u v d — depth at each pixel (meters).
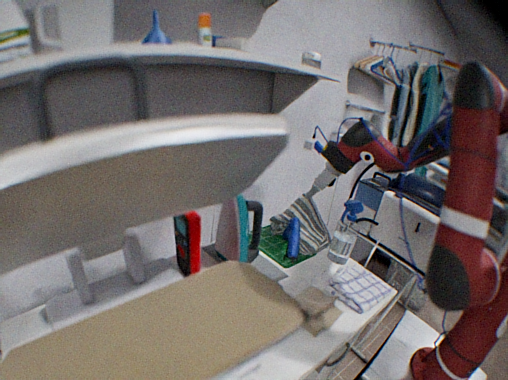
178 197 0.450
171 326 0.511
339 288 0.713
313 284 0.770
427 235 0.626
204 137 0.304
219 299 0.562
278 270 0.816
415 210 0.636
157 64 0.525
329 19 0.584
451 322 1.595
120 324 0.517
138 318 0.528
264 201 1.028
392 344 0.655
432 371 0.523
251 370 0.533
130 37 0.449
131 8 0.395
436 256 0.376
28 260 0.407
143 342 0.485
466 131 0.240
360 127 0.558
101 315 0.535
